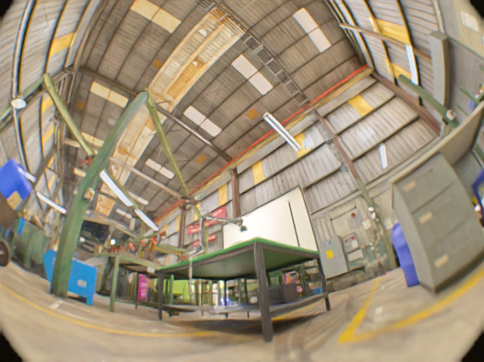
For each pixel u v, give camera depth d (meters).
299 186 2.618
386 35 3.243
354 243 4.754
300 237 2.262
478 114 0.328
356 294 2.018
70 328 0.354
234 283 5.090
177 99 9.662
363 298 1.419
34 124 4.070
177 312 2.478
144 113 10.109
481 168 0.455
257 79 8.157
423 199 0.605
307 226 2.262
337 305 1.637
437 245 0.450
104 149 2.182
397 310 0.520
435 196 0.549
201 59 8.025
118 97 7.707
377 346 0.283
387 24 2.850
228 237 3.285
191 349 0.648
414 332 0.215
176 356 0.504
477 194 0.379
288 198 2.704
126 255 1.976
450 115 0.811
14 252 1.031
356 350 0.332
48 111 4.959
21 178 0.764
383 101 5.970
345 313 1.047
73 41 3.582
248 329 1.281
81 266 1.454
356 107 7.037
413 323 0.277
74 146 8.649
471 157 0.564
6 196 0.560
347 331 0.590
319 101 7.872
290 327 1.112
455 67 1.275
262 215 2.935
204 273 2.259
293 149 8.997
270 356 0.522
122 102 8.042
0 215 0.467
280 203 2.775
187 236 12.683
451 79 1.648
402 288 0.933
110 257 2.013
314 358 0.397
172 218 15.507
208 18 6.198
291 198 2.663
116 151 11.473
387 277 2.428
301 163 8.279
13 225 1.710
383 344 0.273
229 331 1.229
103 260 1.884
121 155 12.507
